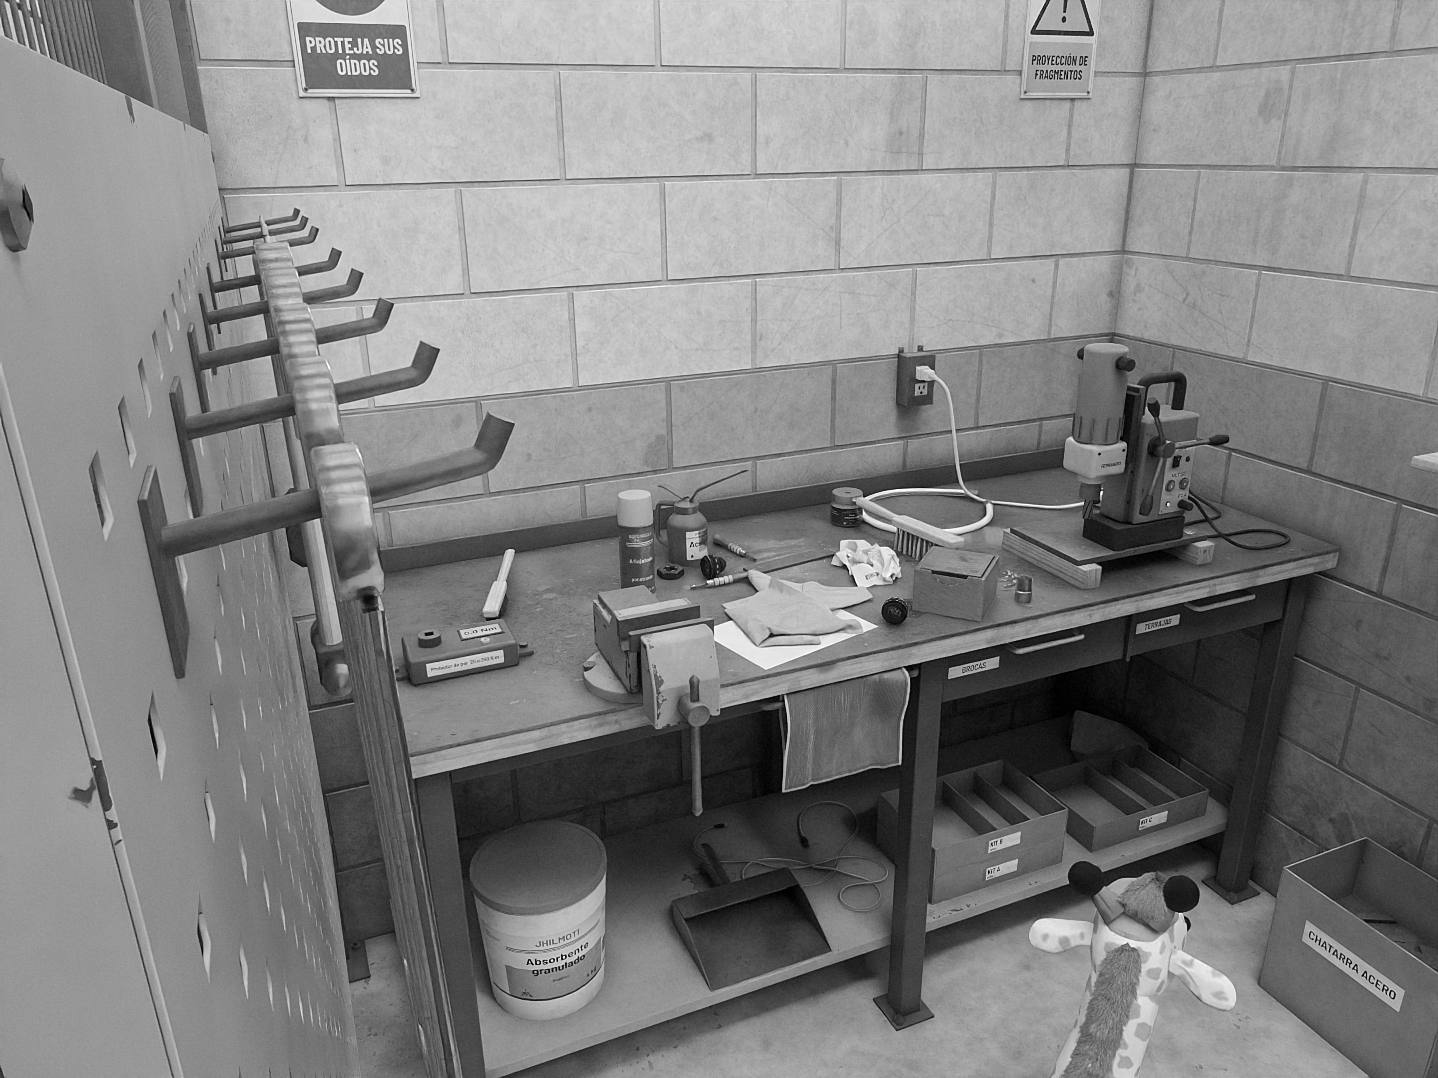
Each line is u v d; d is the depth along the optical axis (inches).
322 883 29.29
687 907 82.22
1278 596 85.13
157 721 6.35
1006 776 95.65
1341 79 78.52
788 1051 80.40
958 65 87.86
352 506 7.33
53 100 6.17
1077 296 100.51
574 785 95.70
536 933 71.46
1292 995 82.85
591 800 96.96
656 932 83.00
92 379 5.95
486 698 62.52
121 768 5.02
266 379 74.47
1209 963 88.33
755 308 87.75
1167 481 77.31
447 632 67.03
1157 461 76.41
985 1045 80.67
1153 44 93.92
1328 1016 80.00
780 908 85.32
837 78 84.05
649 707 56.94
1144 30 93.95
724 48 79.75
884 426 96.53
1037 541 80.15
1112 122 95.74
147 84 24.88
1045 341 100.86
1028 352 100.33
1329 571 85.62
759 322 88.20
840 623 69.94
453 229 76.21
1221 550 83.14
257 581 20.64
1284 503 88.56
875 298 91.85
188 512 10.24
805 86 83.21
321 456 7.50
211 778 8.40
